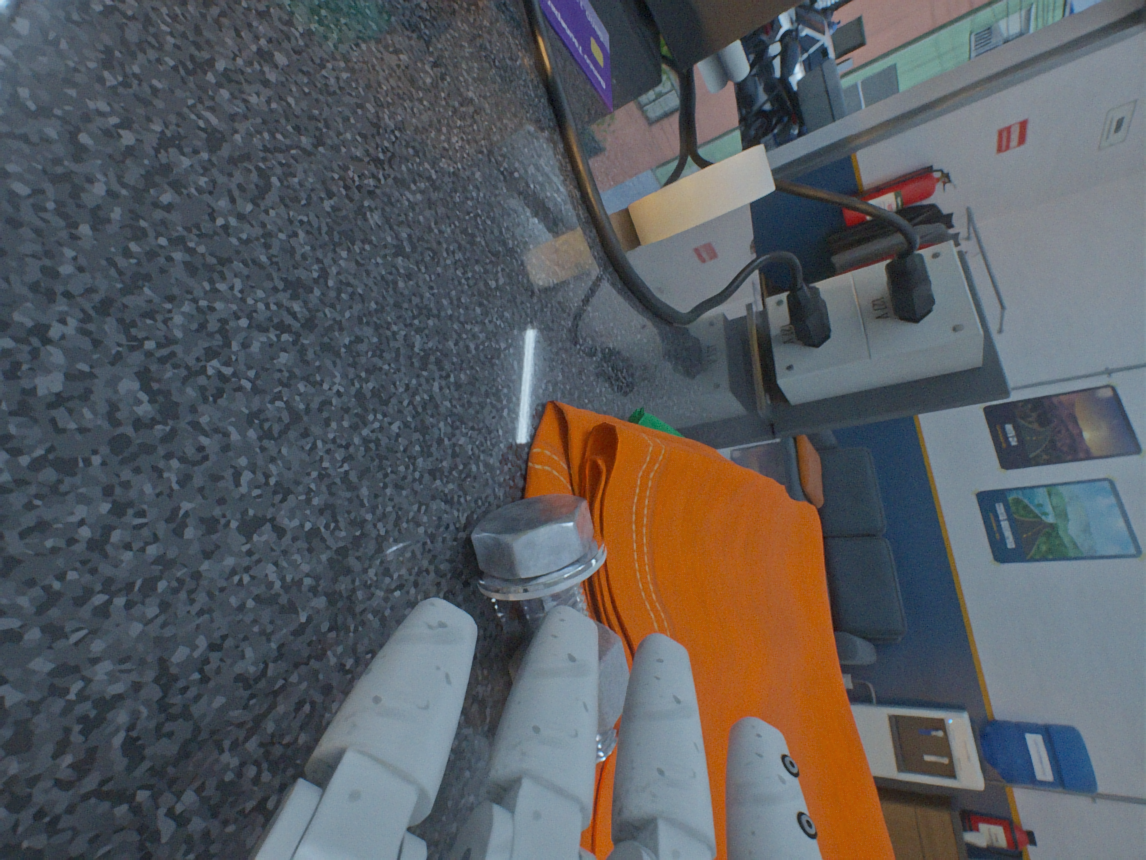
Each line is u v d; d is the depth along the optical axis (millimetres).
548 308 175
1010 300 3373
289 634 87
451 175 146
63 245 72
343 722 57
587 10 259
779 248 3938
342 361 105
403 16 143
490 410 140
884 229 3520
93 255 75
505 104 178
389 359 115
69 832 62
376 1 135
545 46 200
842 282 388
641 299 241
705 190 215
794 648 240
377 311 115
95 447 71
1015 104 2877
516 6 200
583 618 88
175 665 73
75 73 78
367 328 112
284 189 102
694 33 350
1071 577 2761
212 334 86
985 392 352
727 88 584
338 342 106
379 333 115
